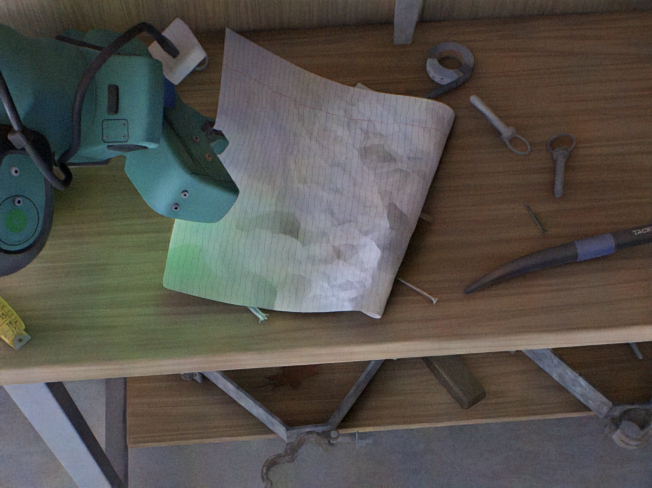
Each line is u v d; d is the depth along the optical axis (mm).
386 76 1003
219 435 1535
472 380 1557
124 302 890
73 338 874
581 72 1008
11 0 965
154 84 647
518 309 891
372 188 899
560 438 1755
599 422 1769
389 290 873
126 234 920
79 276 900
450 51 1007
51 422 1112
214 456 1733
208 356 869
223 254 875
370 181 901
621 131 977
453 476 1723
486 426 1763
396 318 886
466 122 979
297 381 1573
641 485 1720
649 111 988
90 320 881
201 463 1727
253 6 999
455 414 1554
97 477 1319
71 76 643
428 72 1003
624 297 898
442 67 992
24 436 1745
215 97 989
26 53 614
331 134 911
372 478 1719
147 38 1020
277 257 894
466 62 1000
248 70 832
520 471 1728
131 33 644
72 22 999
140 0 979
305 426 1476
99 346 871
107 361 865
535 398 1568
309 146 905
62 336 874
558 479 1723
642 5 1043
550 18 1038
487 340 884
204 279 868
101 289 895
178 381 1573
